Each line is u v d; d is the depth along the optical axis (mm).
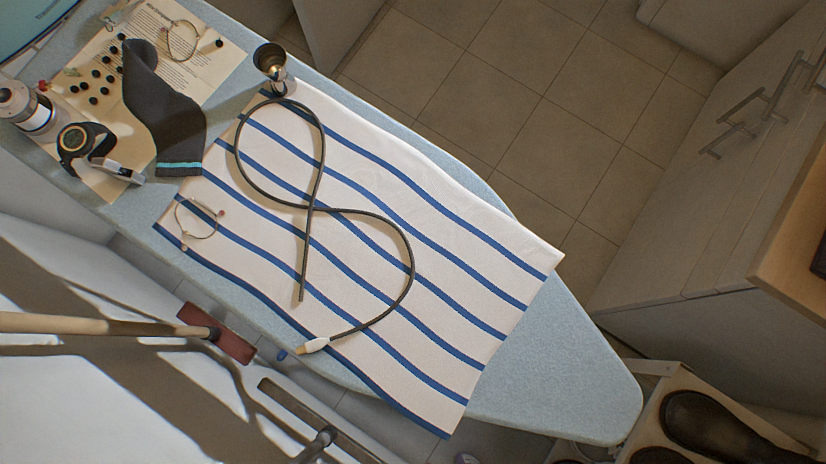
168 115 778
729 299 845
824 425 1051
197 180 763
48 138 761
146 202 757
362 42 1787
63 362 714
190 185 761
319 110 786
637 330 1330
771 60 1288
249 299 728
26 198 1258
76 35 814
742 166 1048
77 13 822
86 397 665
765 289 733
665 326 1165
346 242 745
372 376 705
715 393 1067
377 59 1773
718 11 1589
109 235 1621
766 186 893
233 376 1189
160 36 813
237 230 747
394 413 1532
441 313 724
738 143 1152
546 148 1708
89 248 1453
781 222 736
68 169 751
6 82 703
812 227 731
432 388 702
